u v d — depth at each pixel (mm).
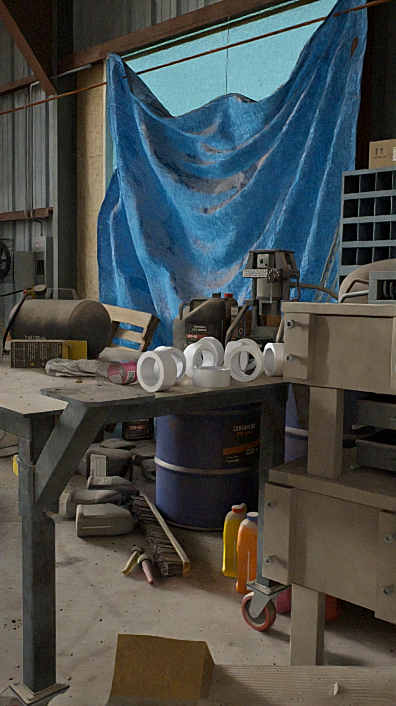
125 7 5693
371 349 1674
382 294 1781
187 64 5261
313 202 4373
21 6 5778
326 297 4351
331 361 1752
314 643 1846
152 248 5114
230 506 3021
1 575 2512
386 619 1647
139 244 5154
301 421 1876
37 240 6559
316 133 4222
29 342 2100
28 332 2444
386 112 4202
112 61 5472
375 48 4226
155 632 2111
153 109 5020
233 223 4667
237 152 4624
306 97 4259
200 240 5020
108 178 5880
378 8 4198
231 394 1866
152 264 5148
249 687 1706
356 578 1741
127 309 5319
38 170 6644
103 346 2432
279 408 2028
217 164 4770
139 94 5189
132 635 1696
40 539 1484
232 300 3199
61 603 2295
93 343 2369
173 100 5383
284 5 4616
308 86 4233
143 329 5421
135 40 5361
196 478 2999
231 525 2508
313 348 1774
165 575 2524
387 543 1634
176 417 3022
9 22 5693
